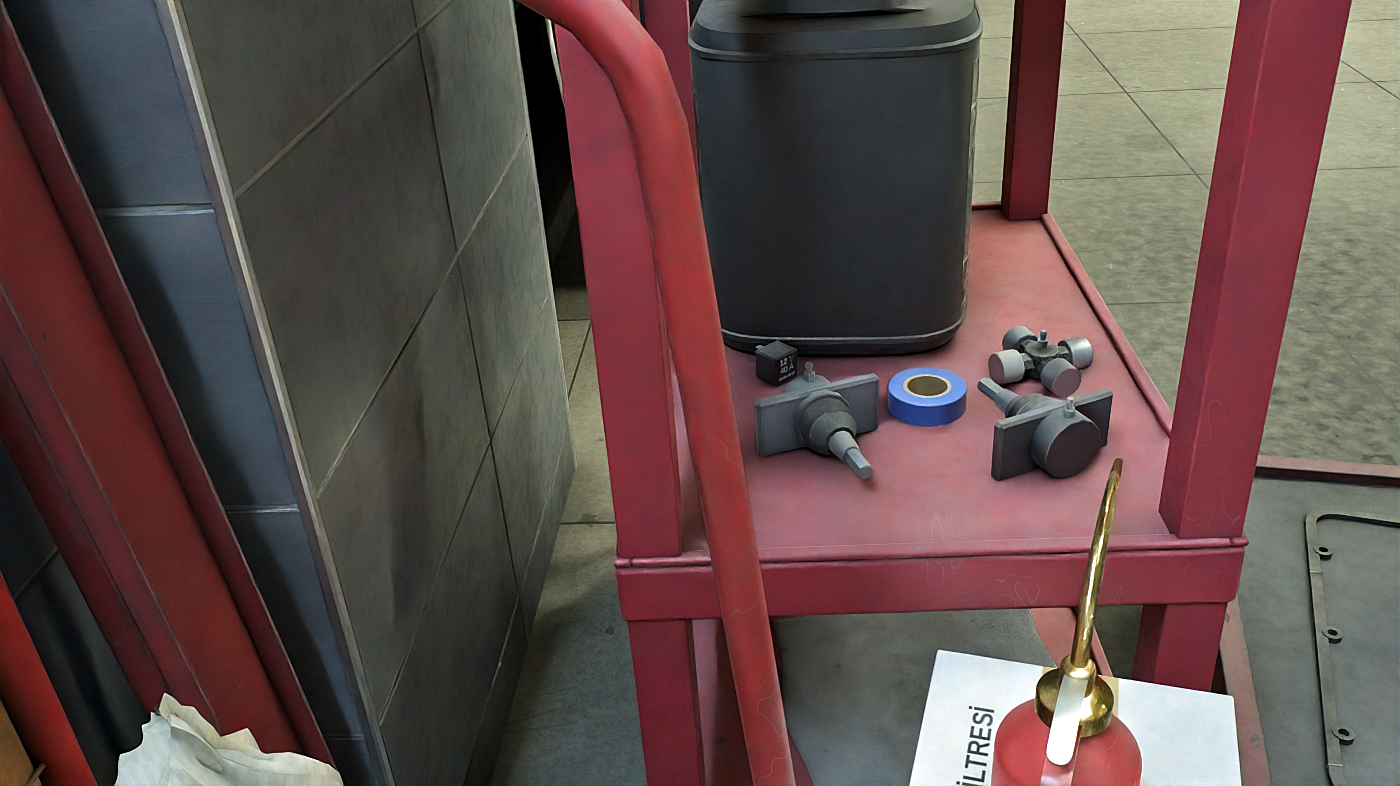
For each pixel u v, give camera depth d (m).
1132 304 2.019
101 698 0.799
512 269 1.346
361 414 0.873
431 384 1.041
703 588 0.814
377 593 0.897
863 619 1.210
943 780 0.729
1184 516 0.780
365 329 0.886
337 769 0.904
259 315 0.708
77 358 0.637
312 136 0.797
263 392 0.736
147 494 0.687
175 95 0.643
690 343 0.483
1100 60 3.293
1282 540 1.243
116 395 0.668
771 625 1.212
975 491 0.859
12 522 0.713
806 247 0.984
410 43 1.006
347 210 0.856
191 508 0.730
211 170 0.662
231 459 0.763
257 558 0.804
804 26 0.907
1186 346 0.758
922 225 0.968
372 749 0.888
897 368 1.021
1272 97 0.640
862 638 1.186
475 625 1.162
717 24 0.931
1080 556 0.794
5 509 0.707
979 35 0.923
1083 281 1.131
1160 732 0.751
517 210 1.377
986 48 3.472
